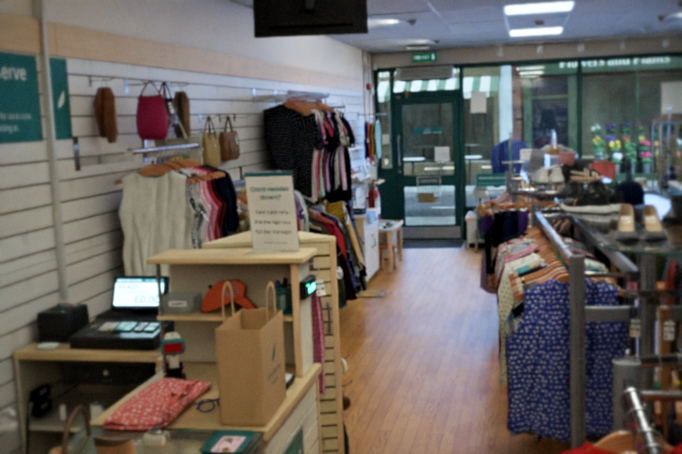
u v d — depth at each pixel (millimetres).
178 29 5439
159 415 2660
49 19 3962
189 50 5535
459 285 9193
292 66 8097
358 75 11302
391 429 5059
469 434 4929
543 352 3445
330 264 3456
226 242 3414
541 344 3445
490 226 6882
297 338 3051
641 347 3151
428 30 9313
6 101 3586
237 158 6182
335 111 7575
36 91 3807
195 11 5724
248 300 3155
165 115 4672
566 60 11810
